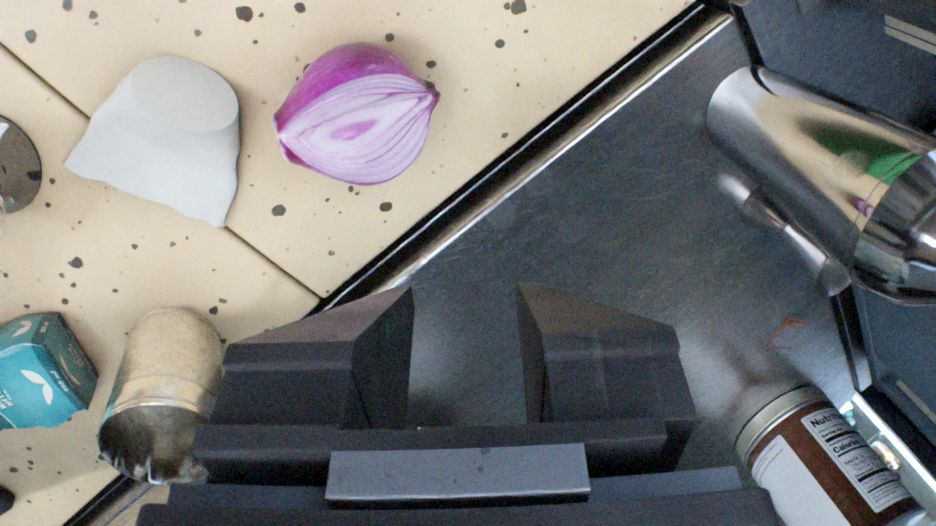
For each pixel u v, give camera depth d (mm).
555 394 102
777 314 522
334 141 284
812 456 554
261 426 95
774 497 583
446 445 92
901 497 494
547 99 357
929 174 230
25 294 325
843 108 284
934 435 538
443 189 372
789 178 297
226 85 290
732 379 561
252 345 110
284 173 336
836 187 266
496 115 353
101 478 430
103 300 345
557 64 345
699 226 427
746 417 616
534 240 390
